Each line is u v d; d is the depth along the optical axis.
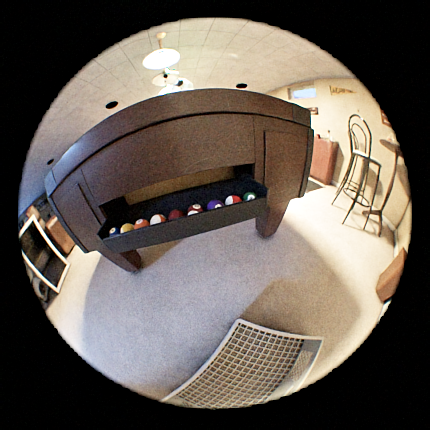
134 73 0.480
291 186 0.435
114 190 0.263
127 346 0.189
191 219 0.296
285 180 0.407
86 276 0.514
